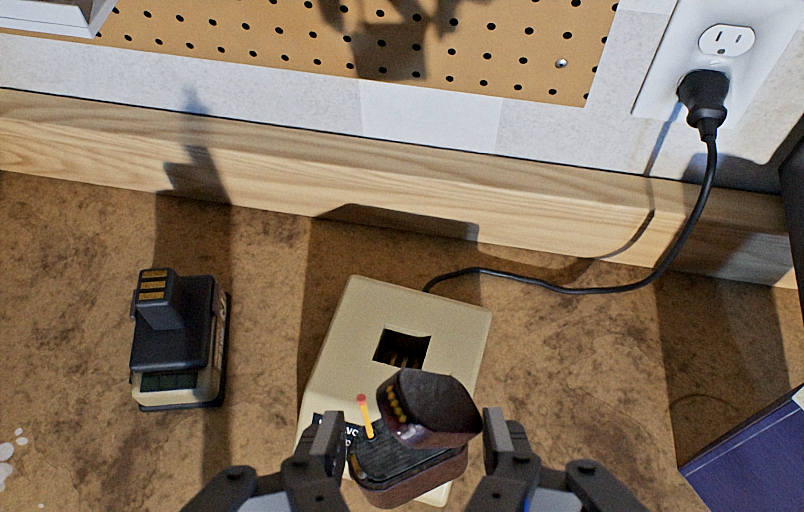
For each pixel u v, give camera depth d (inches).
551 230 22.87
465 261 23.98
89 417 20.79
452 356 19.19
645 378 21.53
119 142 23.03
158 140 22.60
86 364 21.77
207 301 20.81
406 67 18.40
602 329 22.50
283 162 22.29
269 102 22.18
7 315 22.75
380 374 18.88
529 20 16.32
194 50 19.34
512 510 6.16
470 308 20.05
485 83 18.38
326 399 18.50
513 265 23.89
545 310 22.89
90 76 22.70
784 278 22.81
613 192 21.37
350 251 24.21
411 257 24.07
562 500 7.19
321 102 21.71
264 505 7.30
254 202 24.83
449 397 8.84
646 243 22.51
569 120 20.36
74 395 21.19
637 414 20.87
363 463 9.04
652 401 21.11
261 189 23.97
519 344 22.19
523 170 21.86
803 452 14.43
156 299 18.79
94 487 19.63
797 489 15.18
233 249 24.25
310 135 22.70
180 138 22.61
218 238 24.52
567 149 21.51
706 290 23.34
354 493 19.55
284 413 20.87
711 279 23.59
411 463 8.98
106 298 23.12
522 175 21.75
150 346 19.93
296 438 18.90
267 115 22.78
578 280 23.56
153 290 18.95
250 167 22.89
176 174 24.14
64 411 20.90
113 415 20.83
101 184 25.74
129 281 23.50
